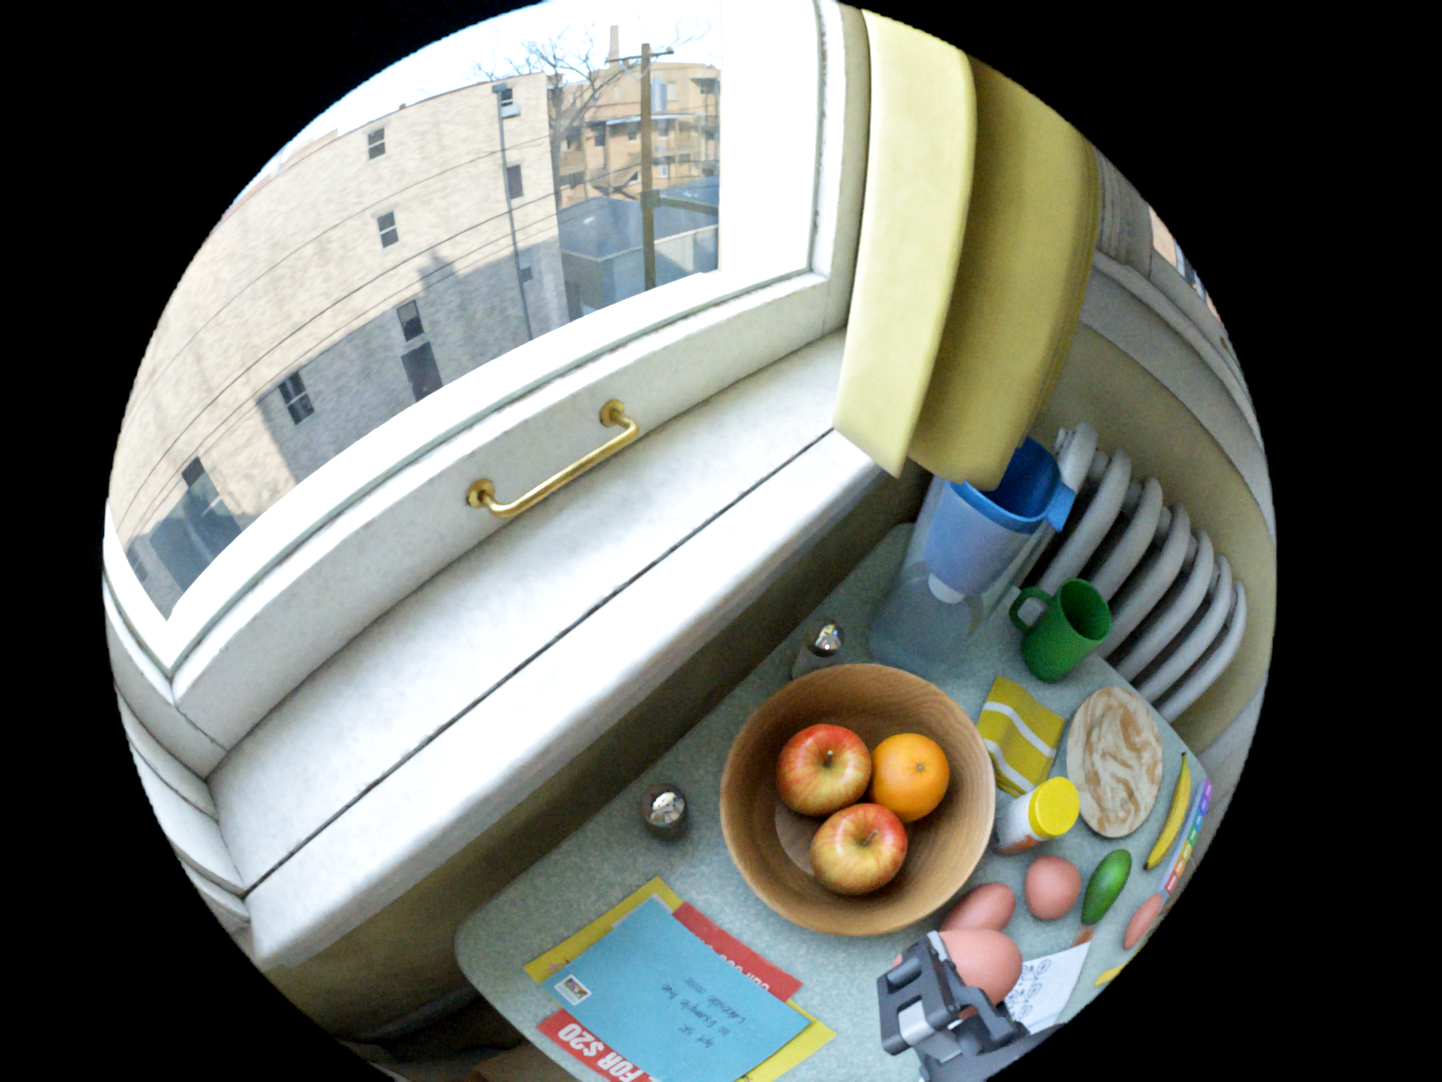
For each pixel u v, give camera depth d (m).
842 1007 0.314
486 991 0.319
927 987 0.121
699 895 0.390
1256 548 0.351
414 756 0.263
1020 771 0.431
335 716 0.272
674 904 0.382
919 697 0.429
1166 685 0.484
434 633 0.311
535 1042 0.290
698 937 0.363
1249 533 0.365
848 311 0.527
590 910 0.379
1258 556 0.348
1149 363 0.430
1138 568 0.565
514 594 0.329
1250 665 0.403
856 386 0.331
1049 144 0.131
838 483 0.387
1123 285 0.378
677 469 0.395
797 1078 0.266
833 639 0.441
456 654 0.302
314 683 0.285
